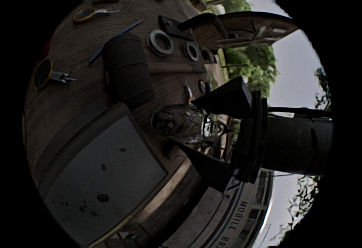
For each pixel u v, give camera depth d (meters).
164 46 0.151
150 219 1.134
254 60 5.078
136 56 0.070
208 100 0.109
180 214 2.118
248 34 0.324
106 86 0.091
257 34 0.190
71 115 0.057
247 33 0.311
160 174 0.059
